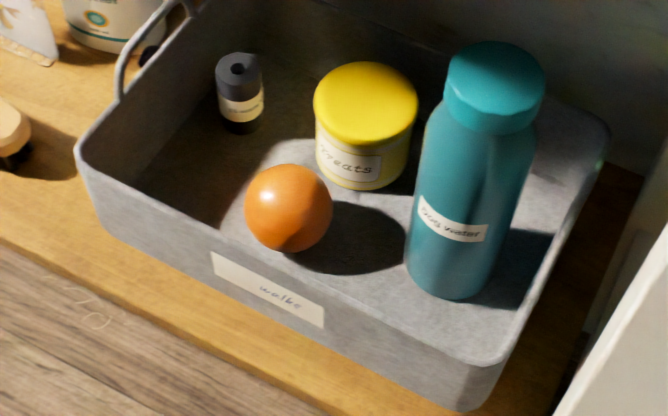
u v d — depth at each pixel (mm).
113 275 682
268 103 770
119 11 753
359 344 620
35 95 772
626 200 733
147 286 678
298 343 657
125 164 706
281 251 669
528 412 634
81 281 687
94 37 786
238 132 747
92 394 842
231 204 714
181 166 732
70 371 854
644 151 758
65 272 689
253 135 751
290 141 749
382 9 780
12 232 699
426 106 747
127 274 683
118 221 668
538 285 578
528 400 639
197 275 671
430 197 590
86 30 782
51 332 874
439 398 623
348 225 707
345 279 682
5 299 892
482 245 612
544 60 736
